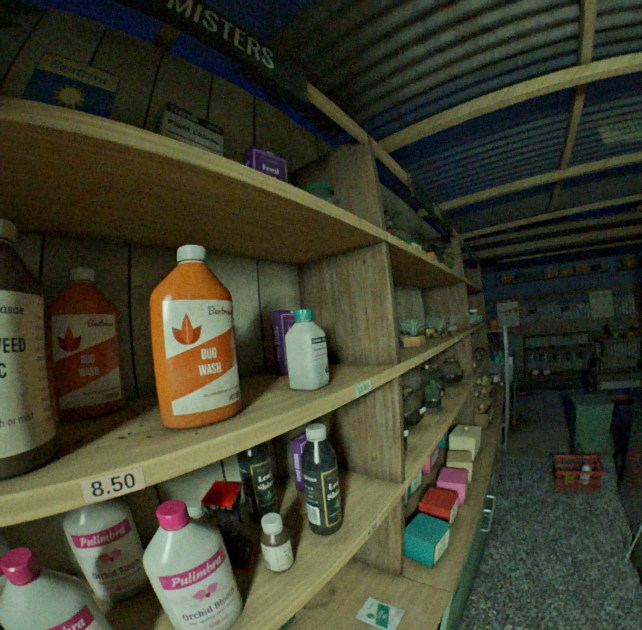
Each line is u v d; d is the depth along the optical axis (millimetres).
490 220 2204
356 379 457
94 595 213
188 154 229
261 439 270
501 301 5183
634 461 1067
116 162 200
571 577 791
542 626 596
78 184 212
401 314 1311
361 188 609
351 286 637
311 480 416
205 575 215
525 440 2547
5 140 117
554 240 2072
